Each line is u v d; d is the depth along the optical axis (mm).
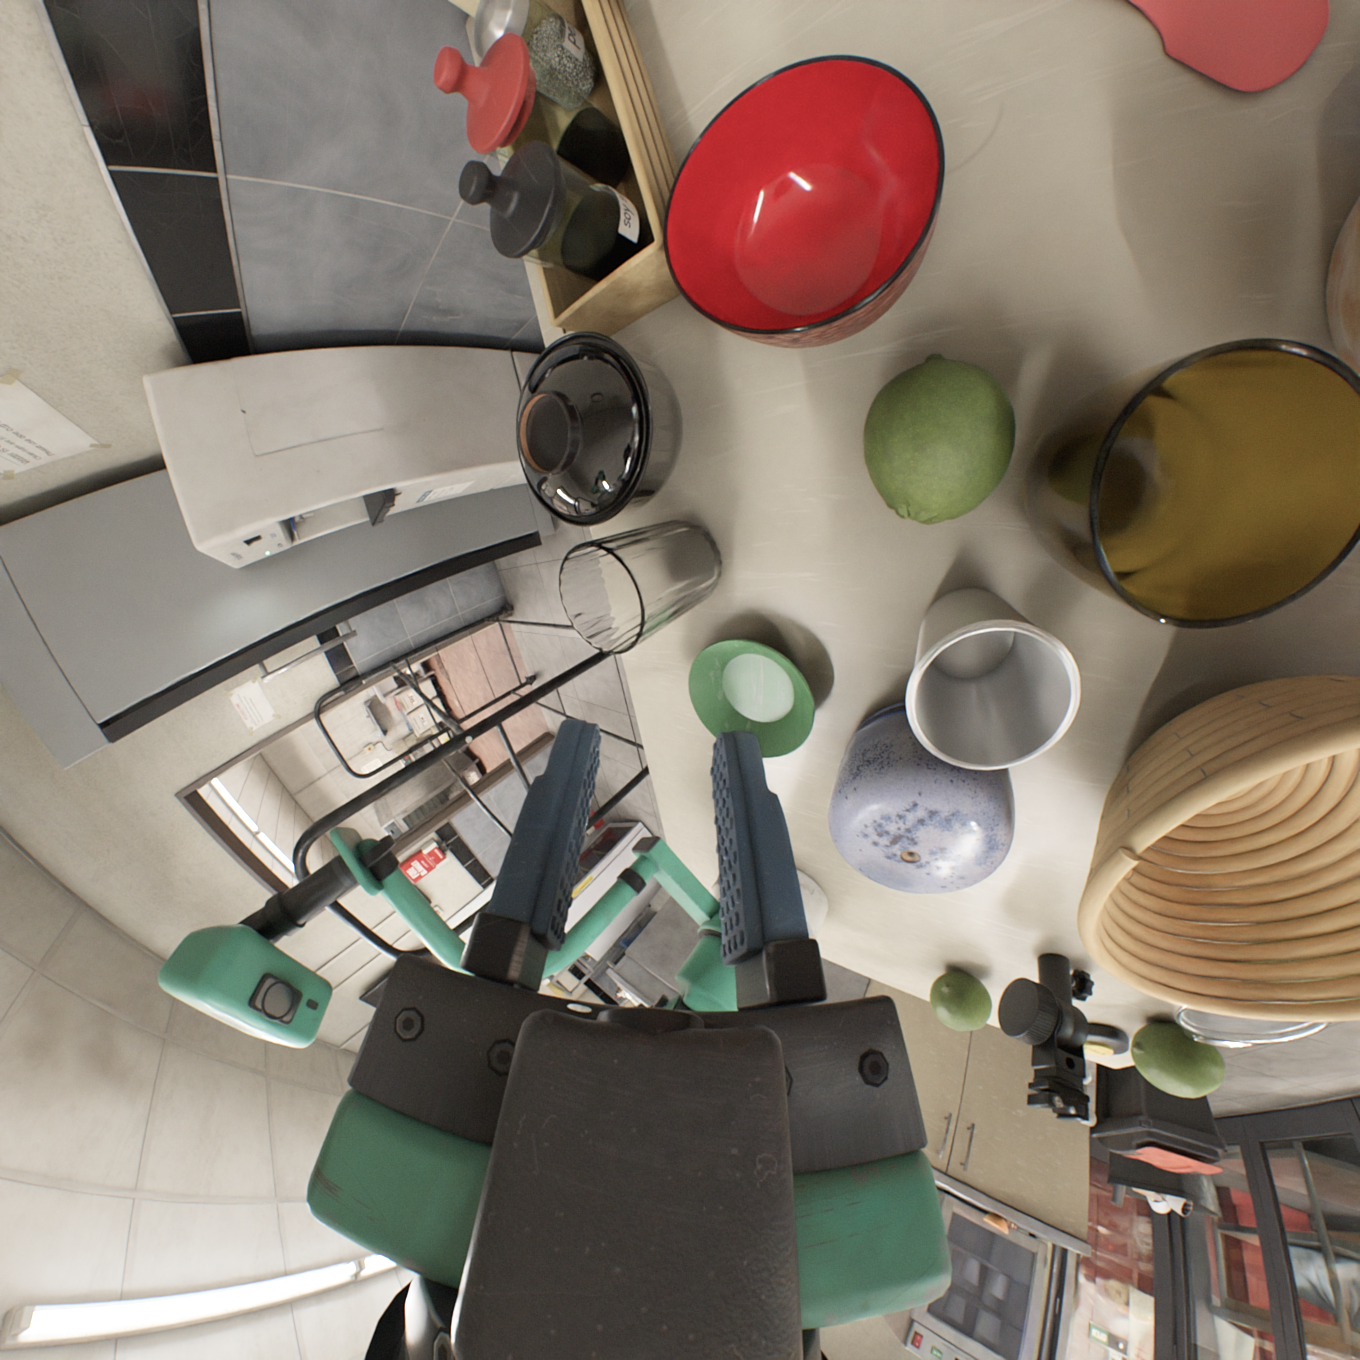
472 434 692
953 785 115
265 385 353
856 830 156
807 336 90
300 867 436
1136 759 70
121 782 626
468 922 719
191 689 542
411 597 1586
